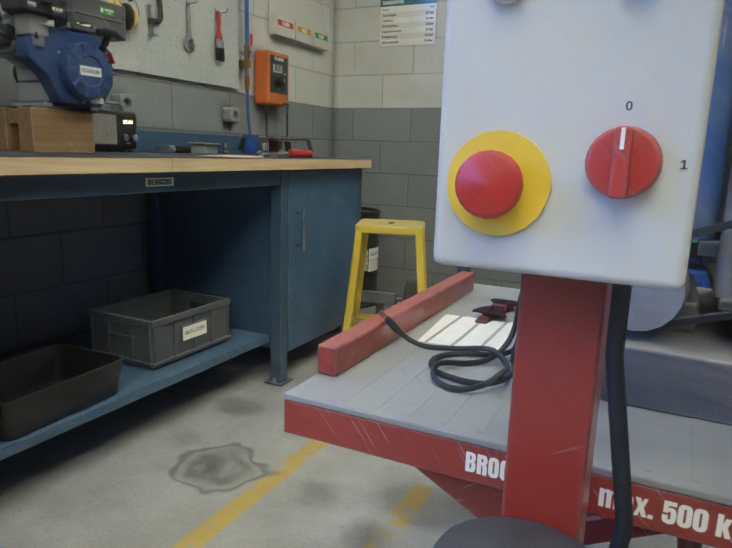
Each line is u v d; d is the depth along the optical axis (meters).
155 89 2.634
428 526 1.570
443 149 0.389
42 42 1.687
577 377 0.445
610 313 0.413
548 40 0.351
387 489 1.736
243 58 3.129
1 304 2.129
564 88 0.351
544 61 0.354
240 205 2.488
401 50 3.716
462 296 1.237
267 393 2.389
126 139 2.360
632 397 0.714
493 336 0.977
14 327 2.182
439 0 3.565
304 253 2.527
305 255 2.536
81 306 2.426
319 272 2.656
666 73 0.328
